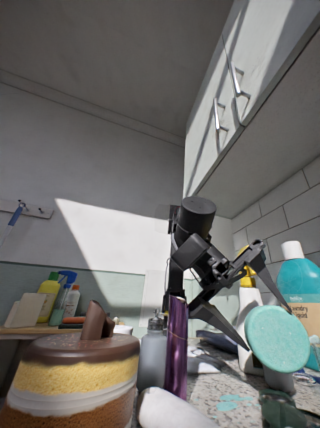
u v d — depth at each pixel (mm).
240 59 501
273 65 346
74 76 1373
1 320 818
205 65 1277
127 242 1200
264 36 399
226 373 279
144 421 121
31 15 1086
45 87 1447
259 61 399
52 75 1373
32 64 1314
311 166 520
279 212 603
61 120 1435
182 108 1563
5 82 1385
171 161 1710
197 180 671
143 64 1286
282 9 352
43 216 1061
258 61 404
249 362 282
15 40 1195
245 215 783
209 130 646
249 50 458
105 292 1023
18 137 1235
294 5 319
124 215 1278
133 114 1631
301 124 421
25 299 677
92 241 1119
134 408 176
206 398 201
